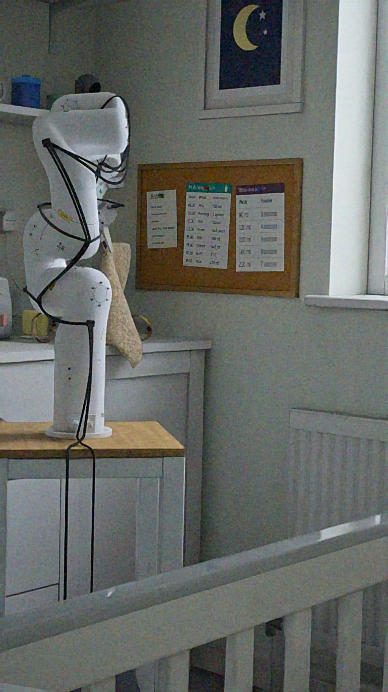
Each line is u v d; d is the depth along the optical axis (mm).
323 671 2851
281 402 2912
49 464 2103
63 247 2201
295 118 2847
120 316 2749
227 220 2980
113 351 2752
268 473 2948
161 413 2919
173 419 2953
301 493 2791
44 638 658
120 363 2790
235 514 3024
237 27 2938
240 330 2987
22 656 647
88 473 2117
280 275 2880
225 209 2983
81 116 2219
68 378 2214
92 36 3270
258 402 2959
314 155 2816
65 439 2204
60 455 2103
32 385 2592
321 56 2791
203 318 3065
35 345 2709
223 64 2972
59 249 2210
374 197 2894
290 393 2893
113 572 2833
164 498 2144
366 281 2918
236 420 3008
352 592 898
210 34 2996
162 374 2901
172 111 3104
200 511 3043
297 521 2802
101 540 2796
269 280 2902
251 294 2936
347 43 2787
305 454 2781
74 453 2107
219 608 771
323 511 2752
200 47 3009
